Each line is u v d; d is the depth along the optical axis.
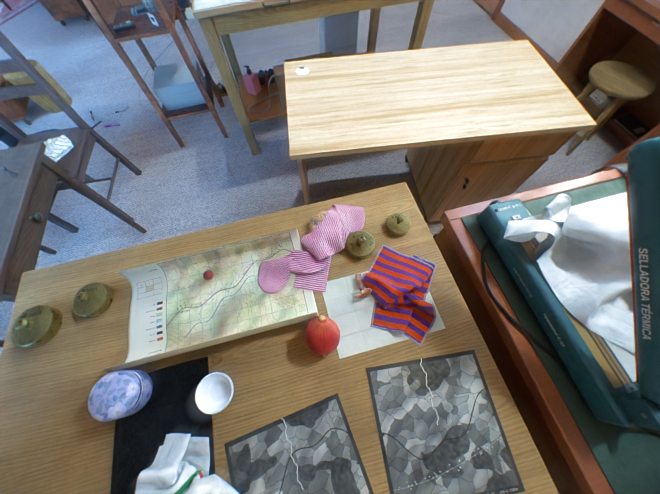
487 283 0.541
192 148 1.983
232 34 2.680
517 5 2.367
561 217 0.533
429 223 1.630
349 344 0.520
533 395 0.478
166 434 0.456
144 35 1.350
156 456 0.427
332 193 1.755
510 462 0.430
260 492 0.424
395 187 0.685
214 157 1.935
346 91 1.062
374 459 0.439
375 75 1.102
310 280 0.575
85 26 2.877
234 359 0.515
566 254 0.497
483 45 1.174
